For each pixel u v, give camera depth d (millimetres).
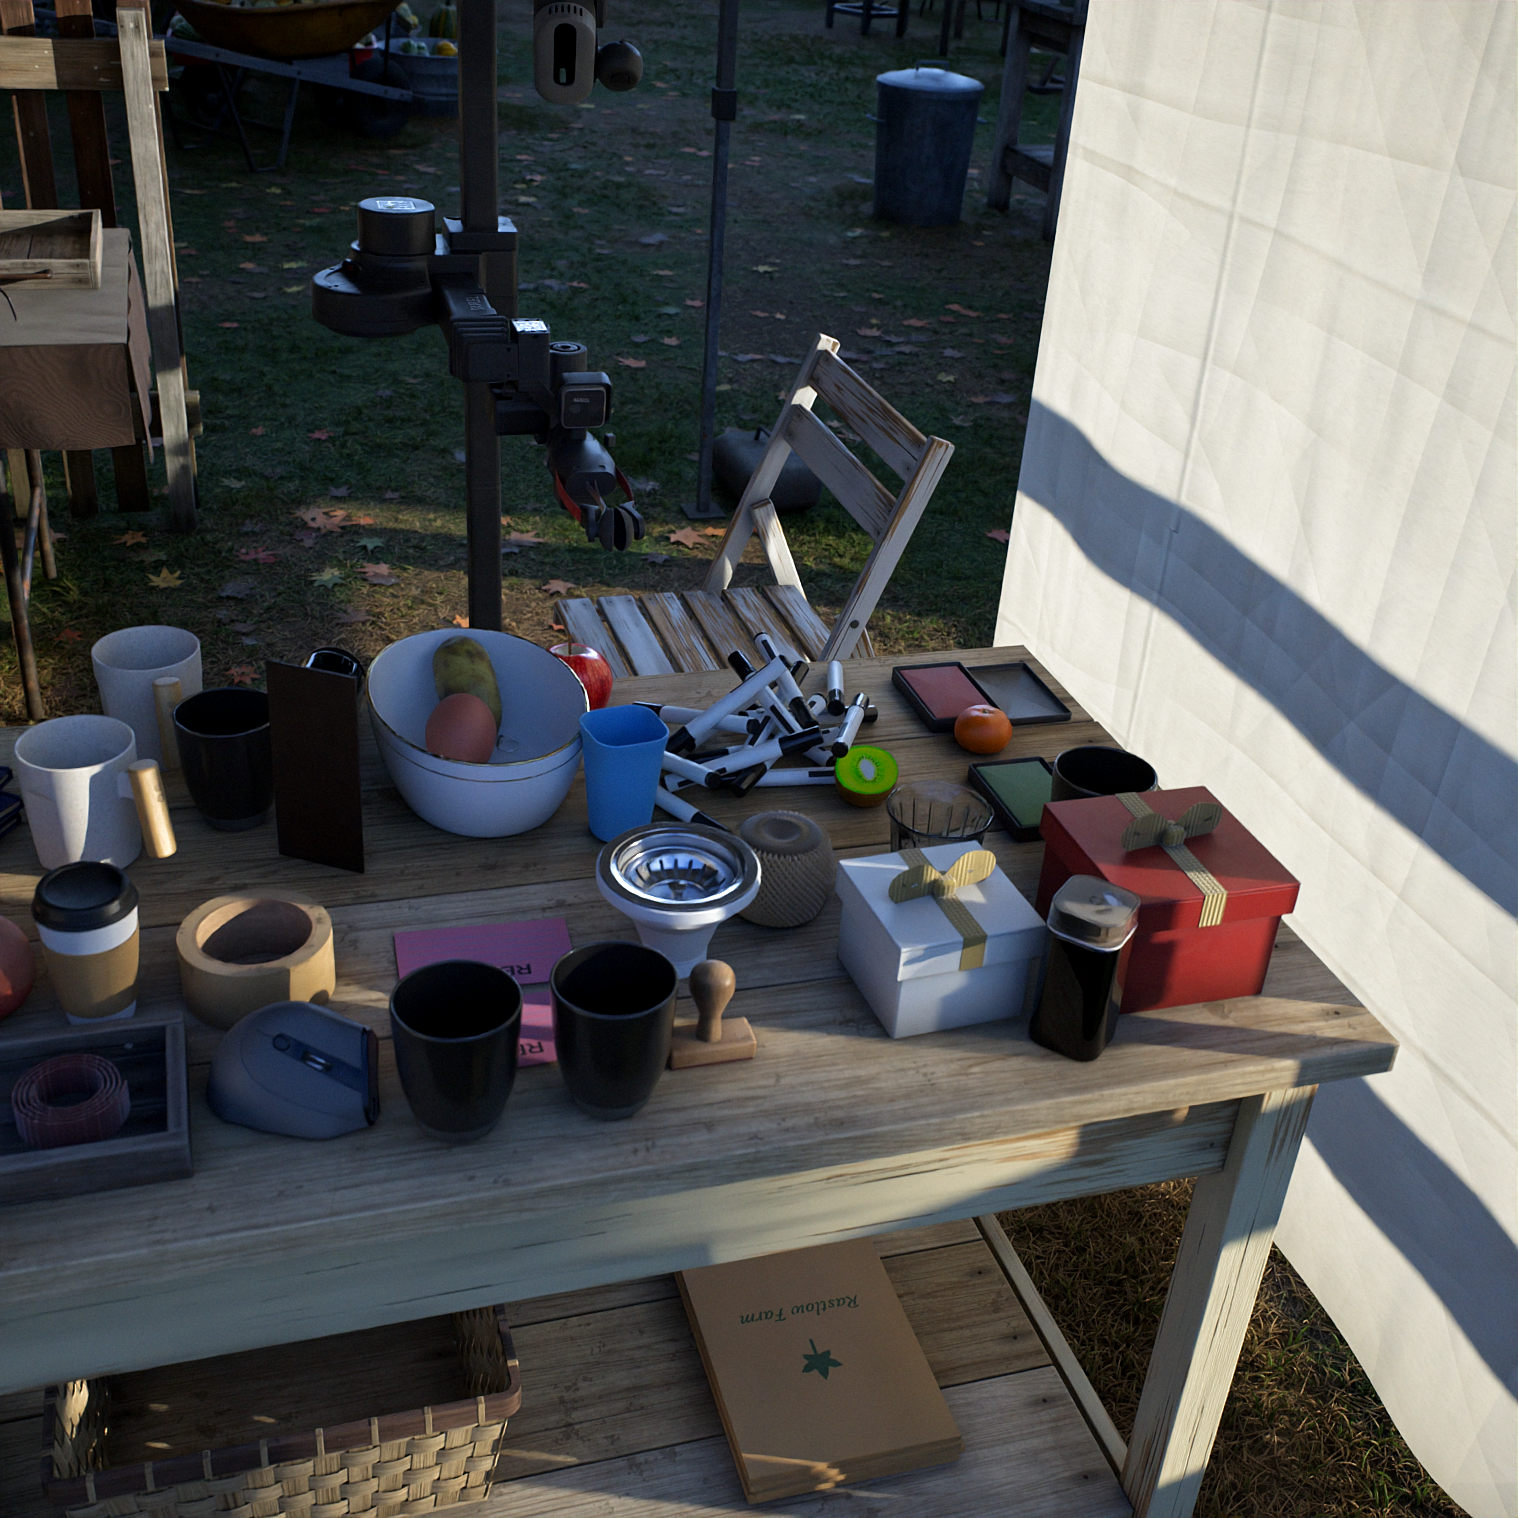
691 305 5567
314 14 6672
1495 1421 1706
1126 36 2121
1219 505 2039
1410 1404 1835
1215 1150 1340
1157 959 1245
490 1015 1118
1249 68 1884
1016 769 1539
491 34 1832
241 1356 1629
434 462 4213
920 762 1568
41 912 1119
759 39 10872
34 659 2960
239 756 1345
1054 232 6642
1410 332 1676
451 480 4117
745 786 1469
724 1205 1211
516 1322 1693
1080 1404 1679
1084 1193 1320
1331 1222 1945
